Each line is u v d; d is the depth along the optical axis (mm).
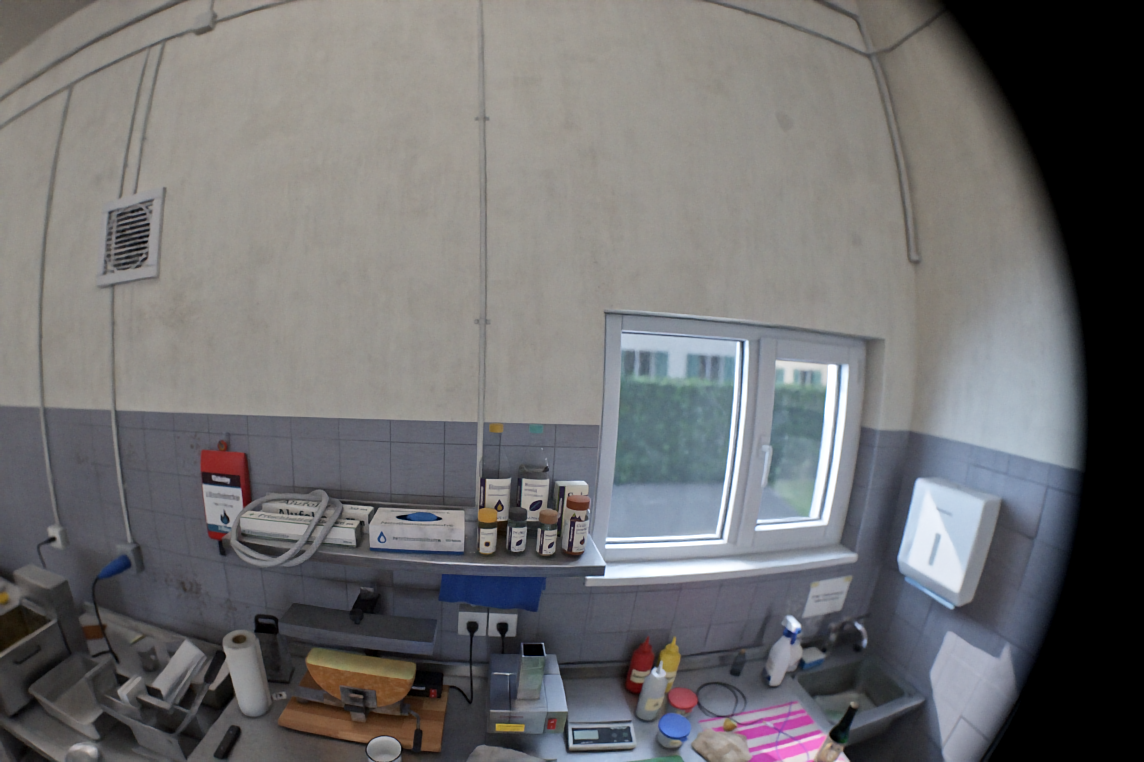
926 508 809
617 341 1176
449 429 1173
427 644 931
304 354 1193
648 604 1173
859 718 734
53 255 1265
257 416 1232
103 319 1264
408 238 1122
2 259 1308
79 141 1197
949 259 758
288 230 1154
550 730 856
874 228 931
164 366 1252
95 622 1375
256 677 987
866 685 927
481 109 1036
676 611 1166
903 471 1008
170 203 1184
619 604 1183
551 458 1153
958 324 757
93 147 1193
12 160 1249
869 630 1040
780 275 1009
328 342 1181
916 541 831
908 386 976
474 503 1191
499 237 1096
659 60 963
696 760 786
